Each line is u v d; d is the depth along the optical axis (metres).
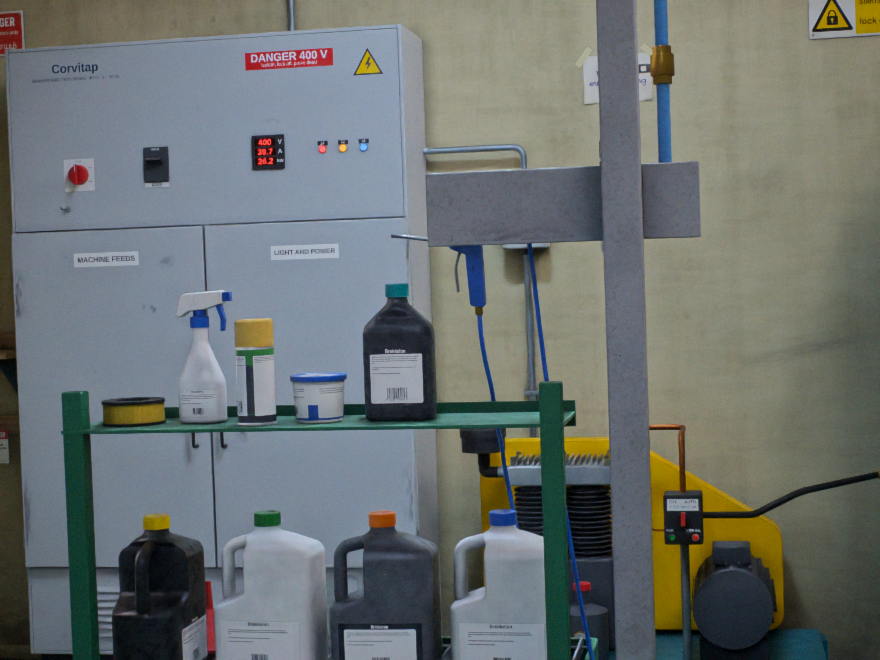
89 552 2.537
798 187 4.370
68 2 4.758
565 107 4.485
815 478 4.394
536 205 2.435
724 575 3.968
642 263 2.352
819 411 4.384
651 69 2.440
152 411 2.577
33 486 4.497
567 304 4.506
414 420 2.490
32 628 4.535
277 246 4.329
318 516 4.339
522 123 4.510
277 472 4.356
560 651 2.388
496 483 4.394
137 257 4.408
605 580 4.161
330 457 4.326
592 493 4.189
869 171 4.332
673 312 4.450
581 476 4.162
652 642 2.369
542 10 4.486
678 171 2.391
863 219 4.341
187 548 2.668
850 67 4.331
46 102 4.461
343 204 4.308
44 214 4.476
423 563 2.562
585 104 4.473
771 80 4.372
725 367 4.429
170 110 4.392
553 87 4.489
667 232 2.398
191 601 2.662
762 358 4.408
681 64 4.418
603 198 2.355
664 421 4.467
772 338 4.401
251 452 4.368
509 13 4.504
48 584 4.520
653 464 4.309
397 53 4.262
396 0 4.565
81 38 4.755
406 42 4.322
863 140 4.332
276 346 4.342
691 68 4.413
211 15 4.674
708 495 4.284
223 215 4.375
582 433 4.513
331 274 4.304
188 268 4.382
